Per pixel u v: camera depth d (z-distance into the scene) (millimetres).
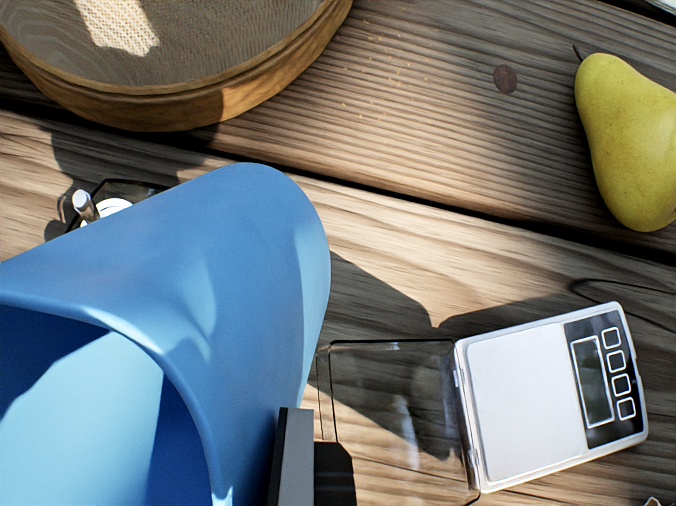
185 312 87
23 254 99
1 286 81
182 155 330
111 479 135
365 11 365
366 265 324
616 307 316
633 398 304
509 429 291
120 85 293
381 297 321
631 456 311
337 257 324
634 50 380
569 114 362
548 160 352
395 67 357
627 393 305
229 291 101
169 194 135
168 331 79
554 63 370
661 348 329
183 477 141
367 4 367
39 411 123
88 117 323
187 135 337
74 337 133
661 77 377
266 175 159
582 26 380
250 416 95
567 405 297
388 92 353
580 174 352
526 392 297
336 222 329
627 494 306
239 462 86
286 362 119
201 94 302
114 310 77
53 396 127
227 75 301
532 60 369
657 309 335
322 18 320
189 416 158
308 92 347
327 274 165
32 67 297
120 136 330
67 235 108
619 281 337
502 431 290
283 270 126
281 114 342
